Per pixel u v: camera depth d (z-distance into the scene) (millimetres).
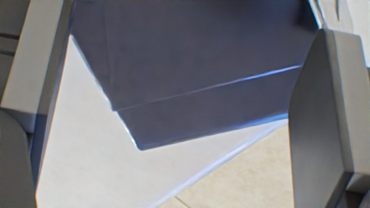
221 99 189
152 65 181
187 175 321
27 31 133
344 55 146
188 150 313
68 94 303
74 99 304
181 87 184
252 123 192
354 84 141
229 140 308
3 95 121
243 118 191
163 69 181
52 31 134
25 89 123
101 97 302
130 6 172
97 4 173
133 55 180
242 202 1601
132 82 184
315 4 171
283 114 189
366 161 128
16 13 141
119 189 330
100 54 181
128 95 187
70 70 296
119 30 176
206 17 172
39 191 336
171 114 193
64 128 314
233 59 177
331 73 142
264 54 176
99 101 304
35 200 108
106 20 175
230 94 187
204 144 310
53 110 144
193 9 171
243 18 171
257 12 169
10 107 120
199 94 189
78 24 176
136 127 197
